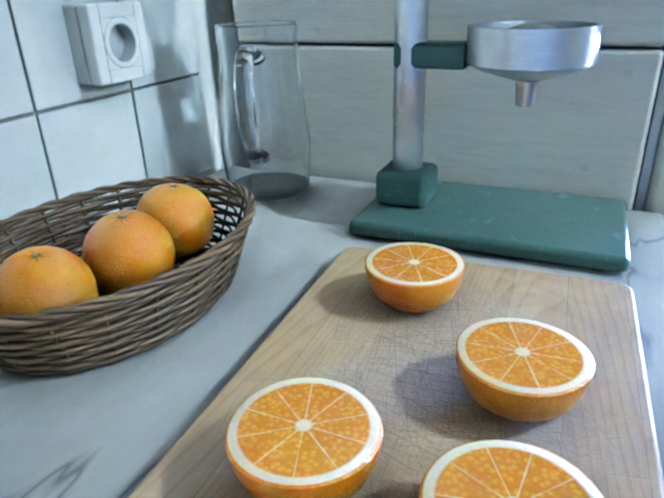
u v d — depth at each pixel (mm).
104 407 380
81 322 376
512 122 696
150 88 716
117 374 412
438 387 355
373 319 428
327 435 270
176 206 524
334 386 302
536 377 304
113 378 408
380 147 778
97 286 473
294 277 541
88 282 422
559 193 671
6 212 558
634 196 678
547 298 449
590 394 345
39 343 376
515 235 565
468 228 585
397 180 630
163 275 398
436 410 336
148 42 702
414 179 622
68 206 558
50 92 584
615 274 528
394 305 417
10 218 508
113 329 392
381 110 757
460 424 325
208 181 598
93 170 652
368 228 606
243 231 476
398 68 596
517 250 549
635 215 656
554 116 675
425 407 338
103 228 464
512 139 704
